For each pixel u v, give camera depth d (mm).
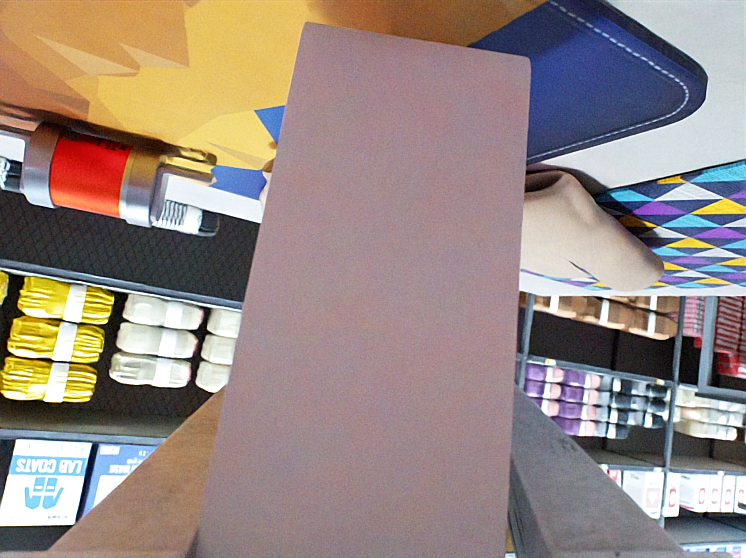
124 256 2218
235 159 273
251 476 79
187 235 2340
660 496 3131
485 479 81
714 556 69
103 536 74
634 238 262
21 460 1651
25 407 1968
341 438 81
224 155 270
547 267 365
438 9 129
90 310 1761
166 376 1864
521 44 137
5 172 1659
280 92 188
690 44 132
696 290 433
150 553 68
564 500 83
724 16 121
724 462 3946
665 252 322
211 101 205
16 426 1681
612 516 79
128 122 244
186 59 175
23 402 2040
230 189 337
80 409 2091
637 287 295
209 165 292
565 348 3435
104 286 1756
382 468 80
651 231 284
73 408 2088
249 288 87
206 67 178
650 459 3420
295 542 77
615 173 221
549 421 104
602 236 241
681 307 3267
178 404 2306
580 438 3482
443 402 84
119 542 73
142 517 78
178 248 2321
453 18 131
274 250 89
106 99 221
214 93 198
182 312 1905
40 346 1693
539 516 79
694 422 3415
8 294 2002
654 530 77
